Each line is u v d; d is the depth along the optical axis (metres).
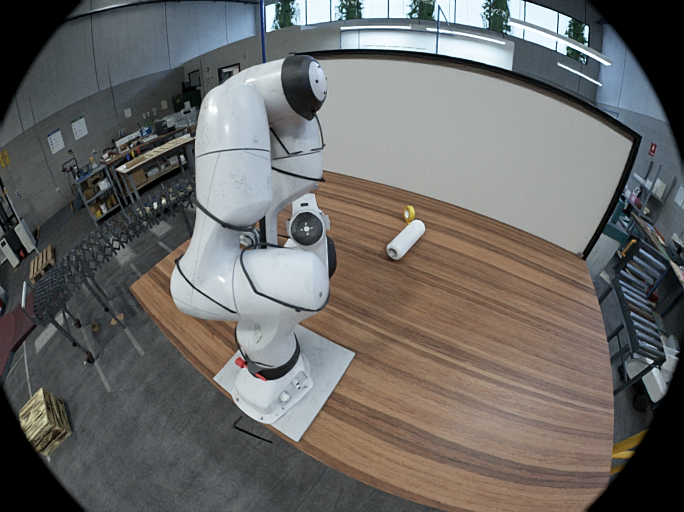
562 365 0.516
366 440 0.455
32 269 1.847
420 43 2.903
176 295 0.309
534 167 0.870
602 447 0.253
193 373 1.387
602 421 0.317
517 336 0.629
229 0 4.989
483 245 0.977
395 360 0.614
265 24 6.674
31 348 1.097
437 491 0.338
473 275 0.843
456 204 1.230
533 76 4.025
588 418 0.350
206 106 0.250
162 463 0.864
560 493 0.218
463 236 1.025
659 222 1.343
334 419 0.497
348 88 1.133
